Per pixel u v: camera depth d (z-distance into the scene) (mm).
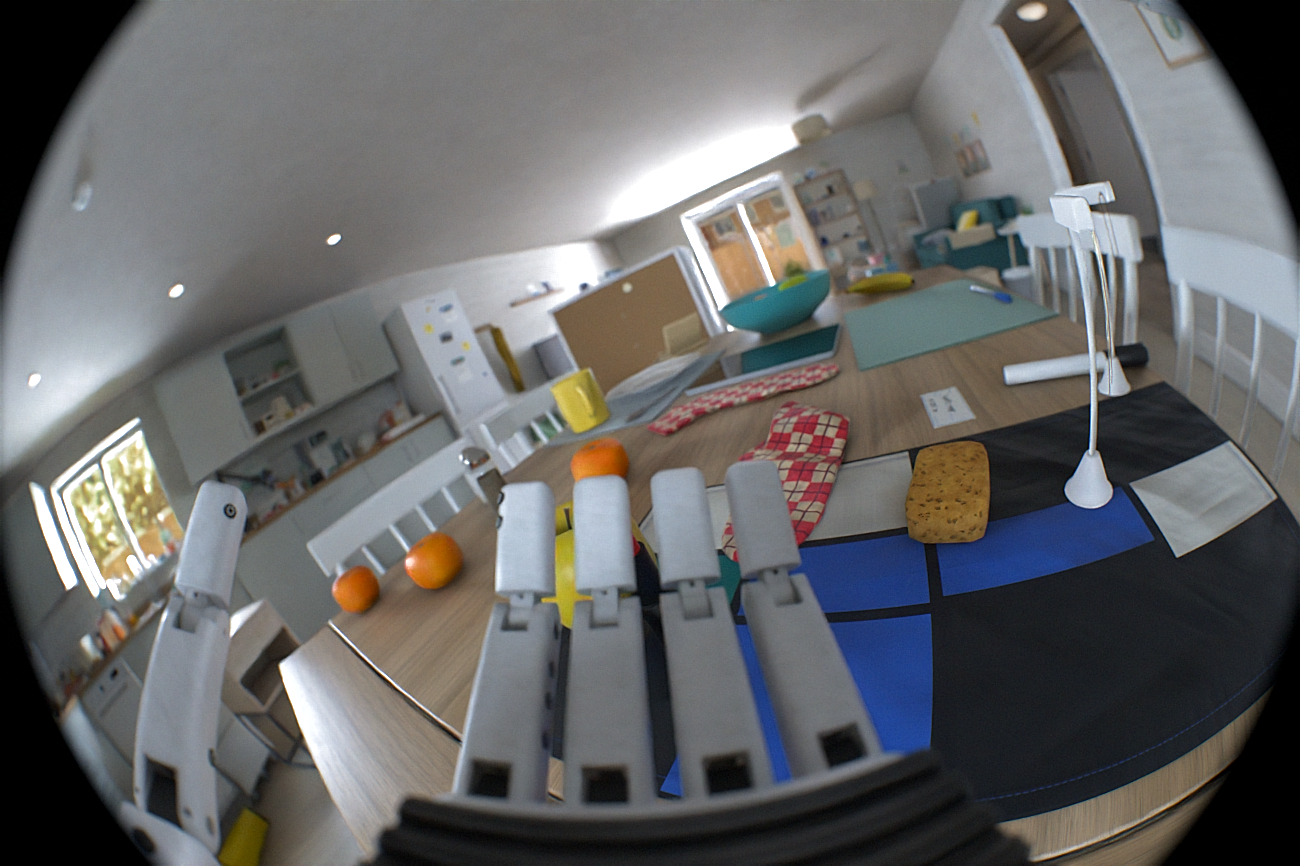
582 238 5812
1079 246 91
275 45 468
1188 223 453
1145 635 54
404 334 2872
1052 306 1878
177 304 1125
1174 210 518
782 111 3253
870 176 4689
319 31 556
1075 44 1017
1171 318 913
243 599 1419
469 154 2026
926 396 299
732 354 803
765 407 449
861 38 1864
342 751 160
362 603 357
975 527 148
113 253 440
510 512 96
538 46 1307
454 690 205
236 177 864
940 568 151
